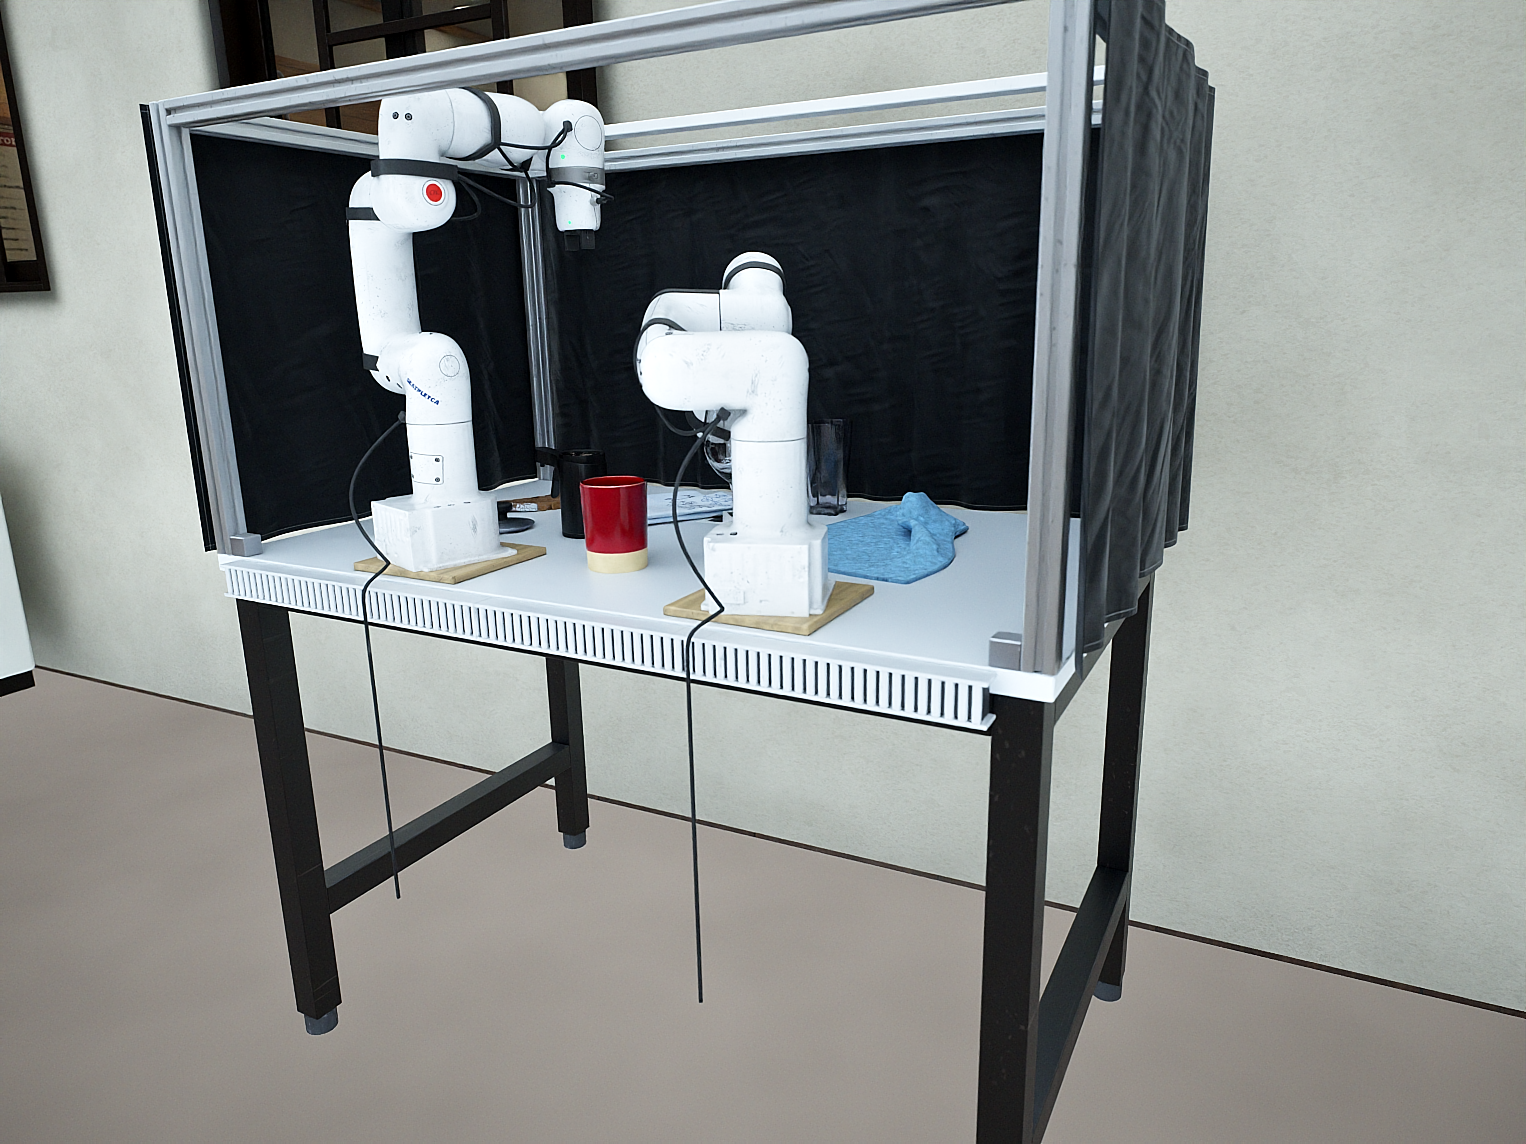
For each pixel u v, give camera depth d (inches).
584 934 72.83
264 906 77.01
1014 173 58.93
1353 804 64.26
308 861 60.78
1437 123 54.74
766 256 50.74
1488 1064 58.98
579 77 78.11
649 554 54.16
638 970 68.76
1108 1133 54.60
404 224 48.62
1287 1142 53.81
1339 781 64.32
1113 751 61.03
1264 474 62.29
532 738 94.58
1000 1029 40.01
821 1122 55.69
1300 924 67.37
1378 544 60.42
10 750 105.77
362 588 49.34
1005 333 61.07
